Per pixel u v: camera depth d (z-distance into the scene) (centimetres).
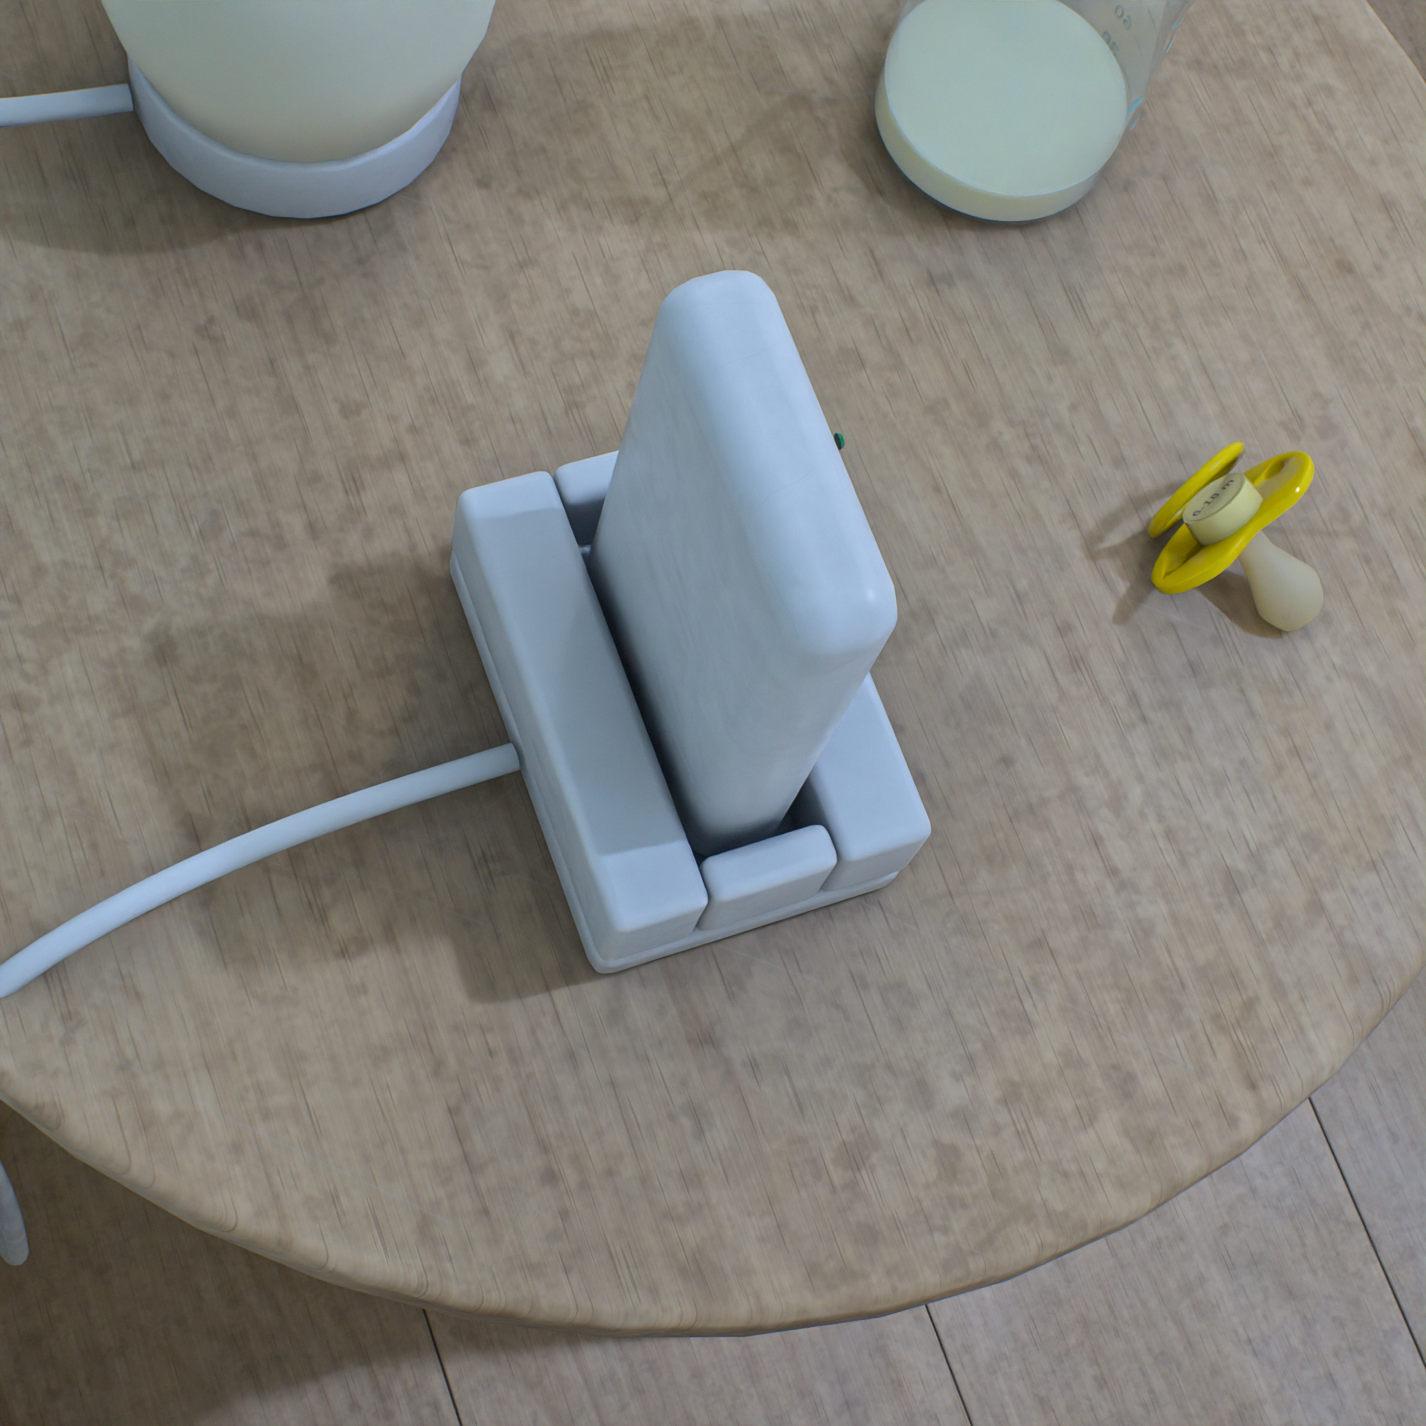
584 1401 102.1
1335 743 59.4
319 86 53.8
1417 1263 109.9
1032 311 62.2
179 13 52.8
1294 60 66.1
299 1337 101.2
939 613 58.9
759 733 47.3
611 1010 54.3
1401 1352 108.4
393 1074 53.1
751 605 44.8
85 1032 52.3
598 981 54.5
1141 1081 55.7
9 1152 101.9
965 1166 54.4
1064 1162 54.8
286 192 58.3
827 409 60.3
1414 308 64.0
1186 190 64.2
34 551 55.8
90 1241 101.2
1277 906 57.7
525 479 54.2
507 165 61.2
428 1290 51.7
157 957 53.1
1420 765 59.5
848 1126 54.3
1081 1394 105.5
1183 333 62.6
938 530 59.6
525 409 59.0
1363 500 61.8
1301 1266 109.0
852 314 61.3
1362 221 64.7
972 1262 53.7
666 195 61.6
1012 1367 105.4
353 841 54.7
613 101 62.3
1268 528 61.1
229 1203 51.6
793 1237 53.2
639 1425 102.2
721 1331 52.8
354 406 58.3
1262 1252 108.9
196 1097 52.2
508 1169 52.8
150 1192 51.7
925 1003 55.5
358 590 56.7
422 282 59.7
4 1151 101.9
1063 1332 106.3
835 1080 54.6
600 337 60.0
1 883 53.1
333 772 55.1
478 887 54.8
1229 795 58.5
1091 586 59.8
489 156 61.2
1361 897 58.1
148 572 56.1
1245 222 64.1
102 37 60.6
